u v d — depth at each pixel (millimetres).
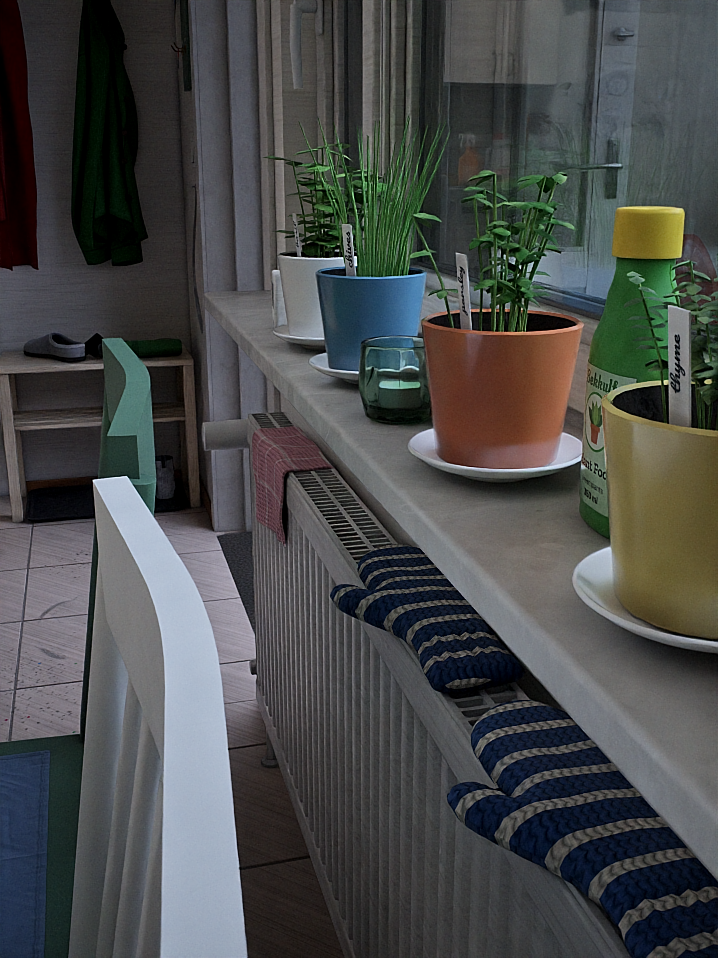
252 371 2844
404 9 1193
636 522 448
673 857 543
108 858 546
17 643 2300
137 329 3280
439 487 691
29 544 2893
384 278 950
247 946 1414
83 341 3247
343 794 1130
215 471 2930
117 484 533
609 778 613
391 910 952
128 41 3034
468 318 655
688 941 490
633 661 451
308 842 1347
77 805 969
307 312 1162
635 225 549
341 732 1108
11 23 2865
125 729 528
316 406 923
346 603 881
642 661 451
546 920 591
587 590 485
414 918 876
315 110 1638
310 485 1249
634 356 554
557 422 687
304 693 1310
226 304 1564
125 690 567
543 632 481
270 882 1540
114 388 908
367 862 1042
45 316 3195
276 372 1096
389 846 940
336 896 1209
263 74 1693
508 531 609
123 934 481
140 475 643
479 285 646
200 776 280
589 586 493
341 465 1423
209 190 2705
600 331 586
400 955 932
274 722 1577
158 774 463
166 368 3340
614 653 459
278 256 1169
